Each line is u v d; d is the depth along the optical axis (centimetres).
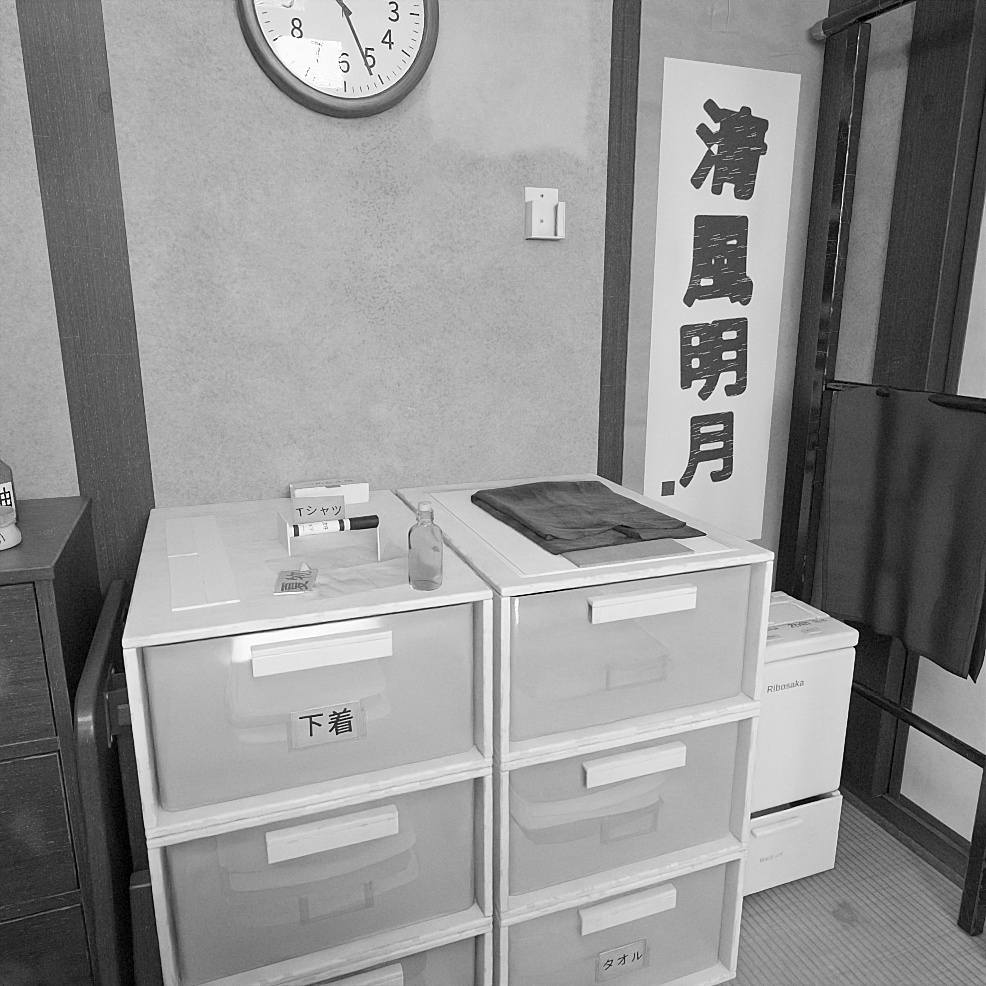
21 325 113.1
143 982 95.8
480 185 132.0
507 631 91.9
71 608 99.5
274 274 123.6
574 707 107.0
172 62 112.4
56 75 107.8
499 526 115.1
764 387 161.2
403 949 97.0
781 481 168.4
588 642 114.7
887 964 122.8
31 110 107.6
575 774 115.2
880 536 140.0
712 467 161.1
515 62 129.4
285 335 126.3
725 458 161.7
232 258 121.0
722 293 152.6
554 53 131.4
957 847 148.6
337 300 127.9
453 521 117.7
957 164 134.2
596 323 145.3
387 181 126.5
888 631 141.4
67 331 115.1
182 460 125.0
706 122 143.2
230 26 113.9
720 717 107.0
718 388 157.2
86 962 101.5
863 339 156.7
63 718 93.5
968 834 147.2
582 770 116.2
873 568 143.4
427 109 126.2
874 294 153.2
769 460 165.9
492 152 131.4
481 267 135.2
